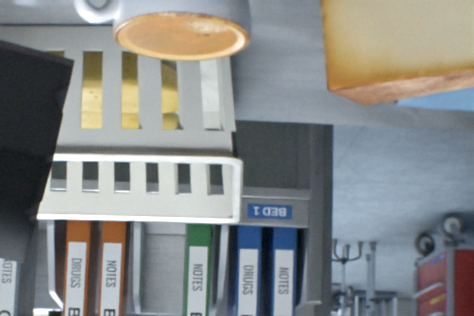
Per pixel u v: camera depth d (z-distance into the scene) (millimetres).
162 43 531
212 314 2156
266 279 1960
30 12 617
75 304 1858
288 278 1853
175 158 605
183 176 2350
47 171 110
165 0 490
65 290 1862
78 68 626
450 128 809
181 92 617
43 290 2210
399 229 5880
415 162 4402
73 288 1862
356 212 5479
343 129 3976
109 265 1862
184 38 523
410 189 4898
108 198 788
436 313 5349
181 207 783
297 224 1821
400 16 357
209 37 520
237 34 513
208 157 603
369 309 6661
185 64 621
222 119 612
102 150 612
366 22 366
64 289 1863
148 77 621
